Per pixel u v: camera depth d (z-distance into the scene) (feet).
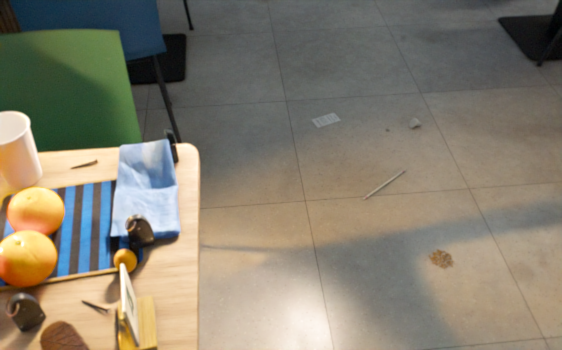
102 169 3.079
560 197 6.221
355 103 7.528
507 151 6.797
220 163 6.648
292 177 6.467
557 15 8.454
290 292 5.303
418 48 8.572
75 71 4.005
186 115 7.340
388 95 7.663
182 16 9.345
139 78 7.891
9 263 2.337
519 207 6.110
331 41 8.732
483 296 5.266
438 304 5.202
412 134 7.041
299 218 5.998
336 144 6.900
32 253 2.369
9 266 2.337
